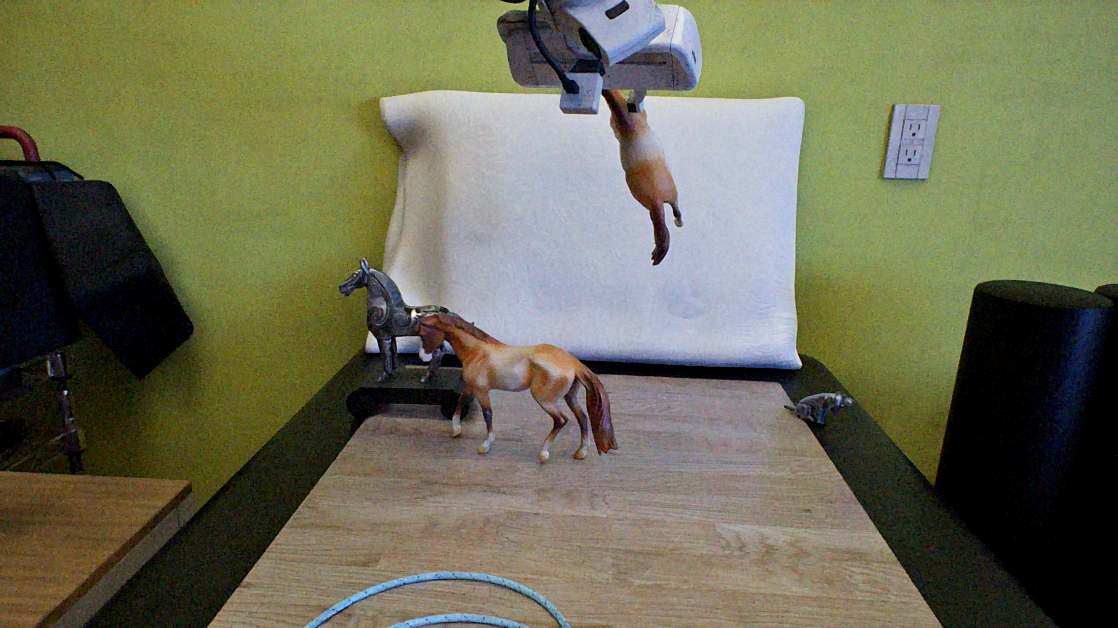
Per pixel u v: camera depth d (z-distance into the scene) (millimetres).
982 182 1132
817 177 1148
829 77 1104
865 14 1075
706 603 543
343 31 1135
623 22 611
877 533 640
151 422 1365
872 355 1226
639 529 637
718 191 1022
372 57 1144
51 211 1115
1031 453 899
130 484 850
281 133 1189
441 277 1060
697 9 1090
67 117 1207
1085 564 963
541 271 1025
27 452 1404
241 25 1144
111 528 762
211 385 1333
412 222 1151
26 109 1208
